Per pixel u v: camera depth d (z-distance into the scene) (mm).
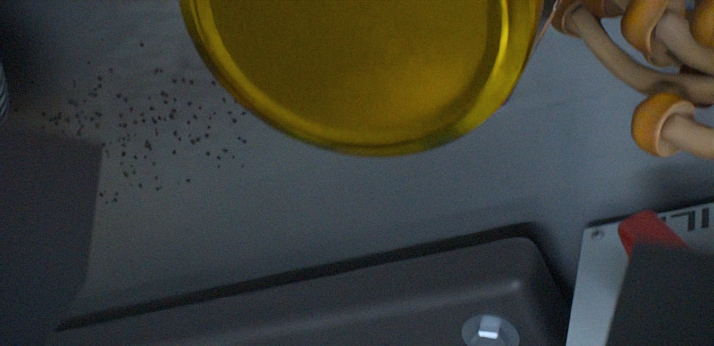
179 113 357
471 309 326
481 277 324
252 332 359
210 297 403
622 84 309
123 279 409
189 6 202
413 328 337
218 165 365
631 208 332
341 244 371
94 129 370
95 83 359
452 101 199
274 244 379
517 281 319
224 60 206
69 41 352
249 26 201
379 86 201
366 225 363
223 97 348
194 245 390
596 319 298
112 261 405
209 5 200
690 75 245
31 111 373
